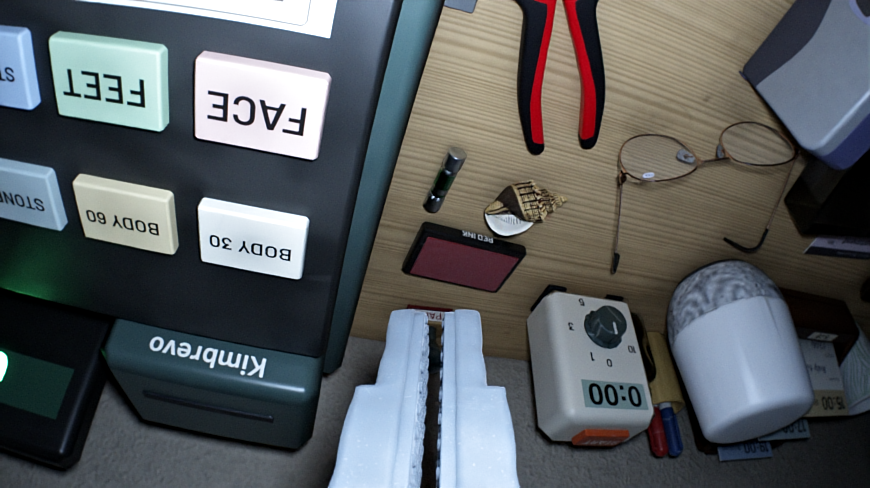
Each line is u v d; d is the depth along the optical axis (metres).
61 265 0.207
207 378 0.241
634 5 0.247
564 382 0.372
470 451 0.096
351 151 0.174
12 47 0.129
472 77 0.287
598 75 0.268
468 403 0.111
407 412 0.109
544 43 0.255
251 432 0.289
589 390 0.365
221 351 0.248
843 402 0.423
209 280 0.215
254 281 0.216
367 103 0.162
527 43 0.255
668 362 0.484
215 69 0.143
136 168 0.173
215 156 0.172
